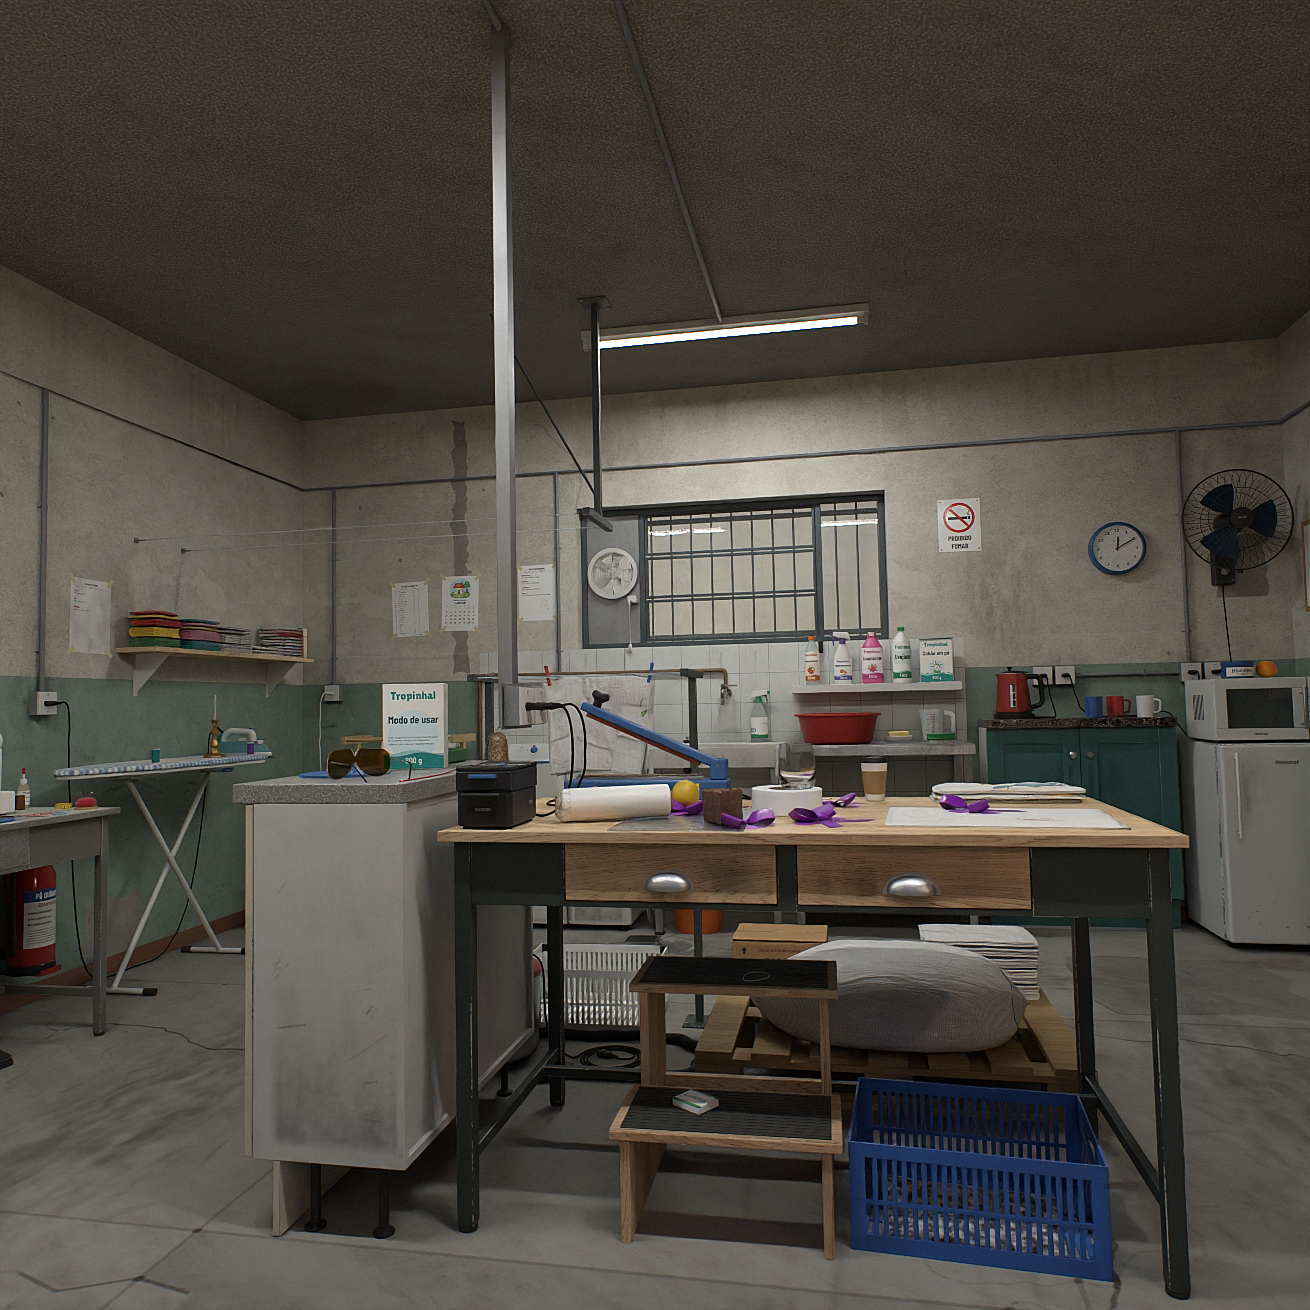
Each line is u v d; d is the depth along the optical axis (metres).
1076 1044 2.308
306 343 4.312
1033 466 4.668
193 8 2.253
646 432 5.059
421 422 5.315
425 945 2.021
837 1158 2.202
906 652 4.627
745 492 4.939
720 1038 2.633
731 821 1.870
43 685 3.606
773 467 4.917
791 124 2.752
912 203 3.203
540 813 2.233
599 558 5.142
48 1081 2.764
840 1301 1.676
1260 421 4.463
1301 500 4.291
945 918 4.594
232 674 4.760
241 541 4.865
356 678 5.313
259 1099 1.940
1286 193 3.187
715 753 4.340
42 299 3.684
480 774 1.959
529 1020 2.641
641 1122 1.907
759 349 4.497
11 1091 2.695
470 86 2.555
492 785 1.955
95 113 2.638
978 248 3.533
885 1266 1.777
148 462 4.225
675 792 2.206
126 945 4.008
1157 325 4.303
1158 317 4.212
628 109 2.668
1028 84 2.594
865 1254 1.817
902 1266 1.776
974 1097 2.095
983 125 2.775
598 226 3.314
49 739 3.653
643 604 5.101
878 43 2.420
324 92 2.568
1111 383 4.617
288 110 2.642
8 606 3.491
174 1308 1.695
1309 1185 2.038
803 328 4.067
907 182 3.073
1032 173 3.035
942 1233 1.860
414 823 1.987
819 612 4.810
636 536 5.142
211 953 4.206
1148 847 1.686
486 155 2.875
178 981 3.774
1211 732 4.040
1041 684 4.438
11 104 2.592
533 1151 2.267
